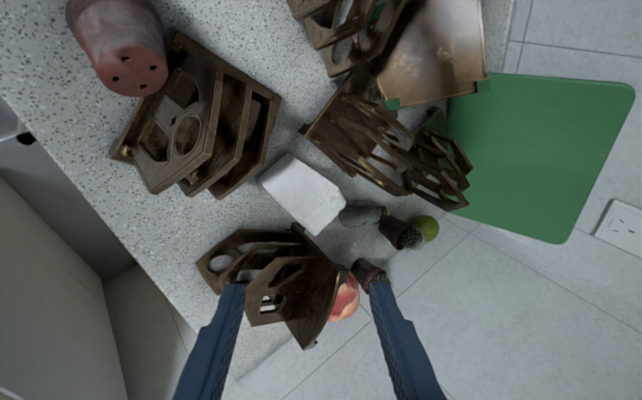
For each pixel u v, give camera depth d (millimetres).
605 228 527
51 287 489
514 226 637
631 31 398
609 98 434
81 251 679
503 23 494
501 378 498
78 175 271
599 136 466
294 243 420
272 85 346
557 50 469
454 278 642
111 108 265
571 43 452
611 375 482
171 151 214
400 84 397
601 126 457
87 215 656
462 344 544
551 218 583
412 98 399
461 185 496
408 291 634
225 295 174
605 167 492
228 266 414
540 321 556
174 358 592
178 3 263
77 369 430
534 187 567
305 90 374
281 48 334
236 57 310
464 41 367
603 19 413
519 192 588
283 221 444
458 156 506
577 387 476
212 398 121
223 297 173
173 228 346
